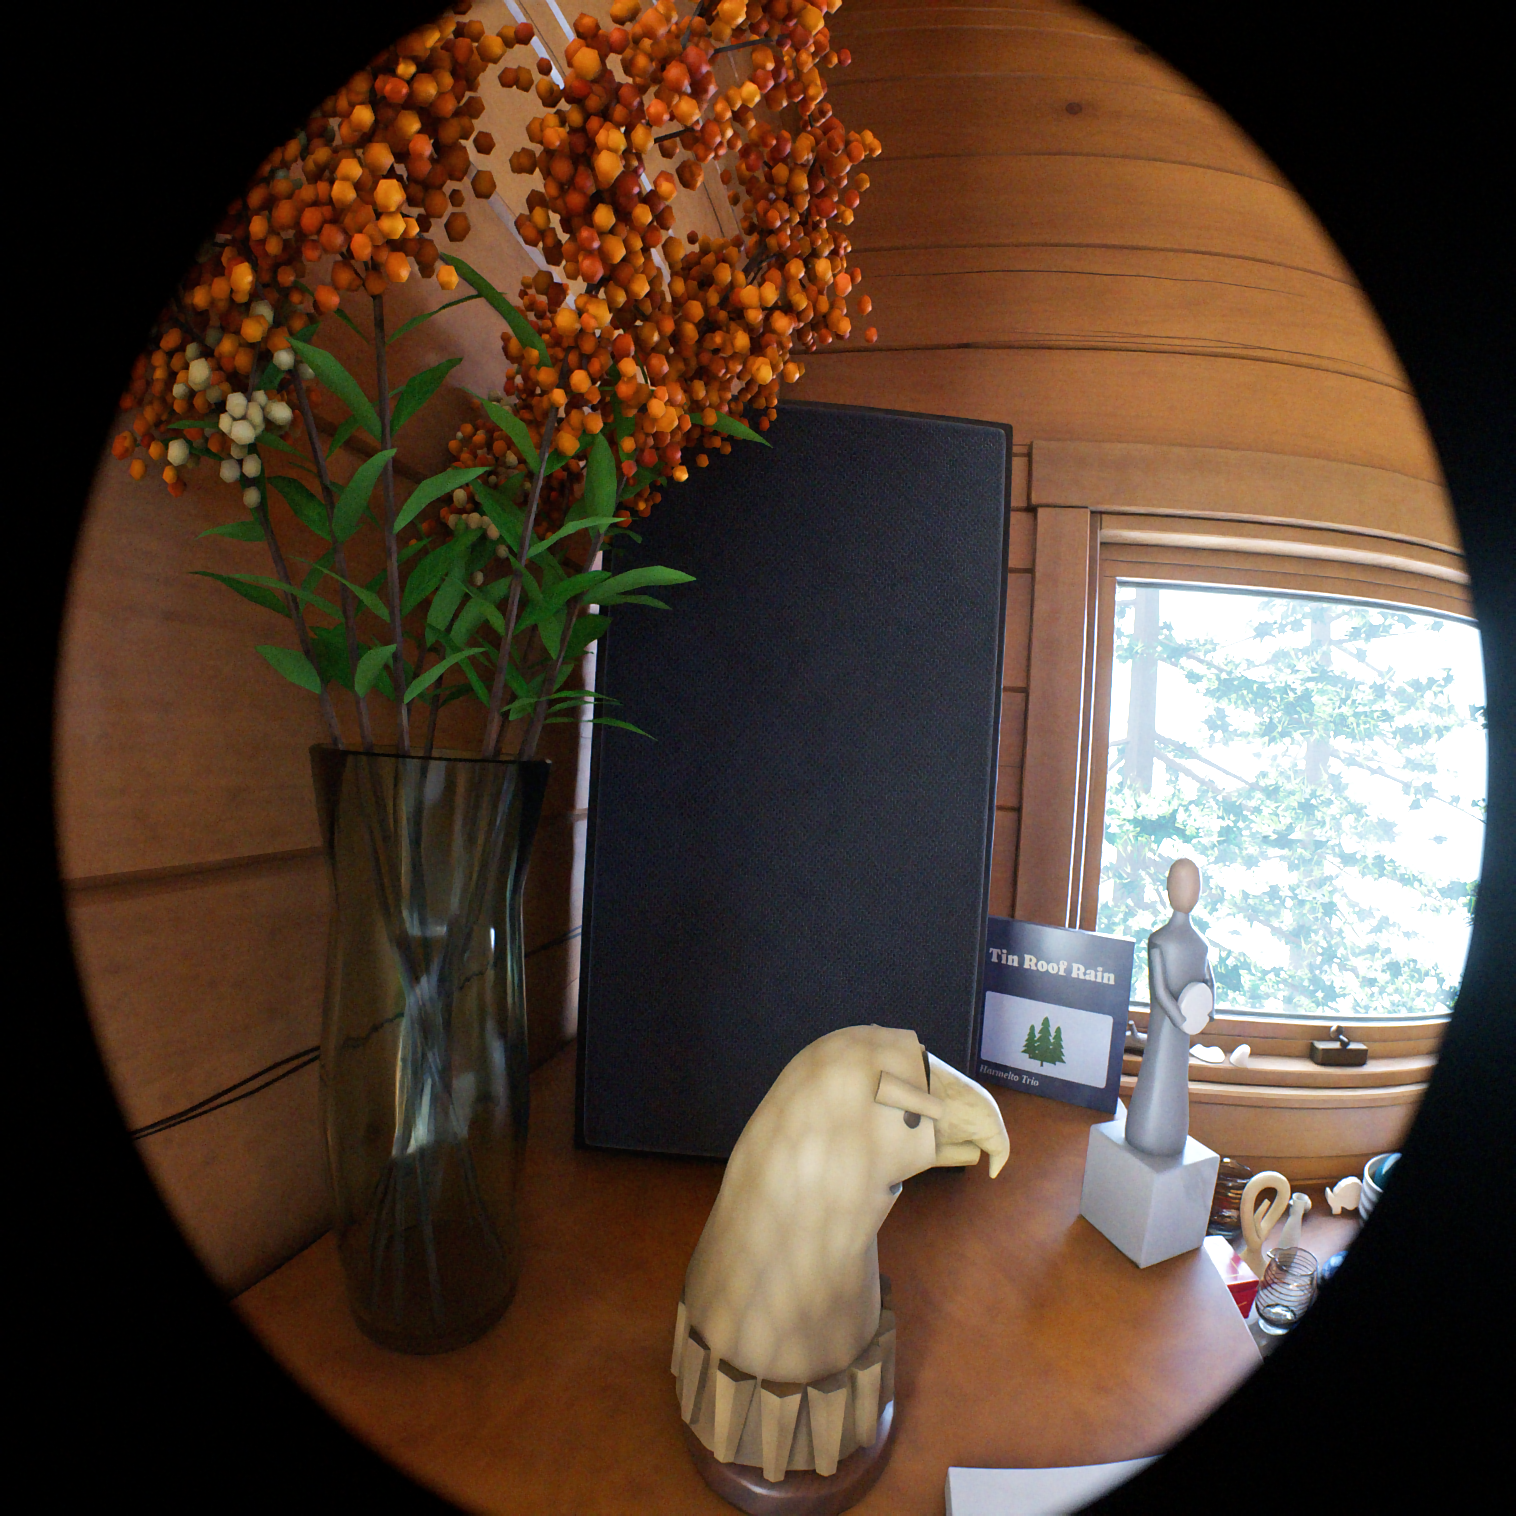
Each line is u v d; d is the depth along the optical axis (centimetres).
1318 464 96.6
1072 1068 49.3
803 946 37.7
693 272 29.0
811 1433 19.3
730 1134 37.7
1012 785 111.1
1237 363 101.9
